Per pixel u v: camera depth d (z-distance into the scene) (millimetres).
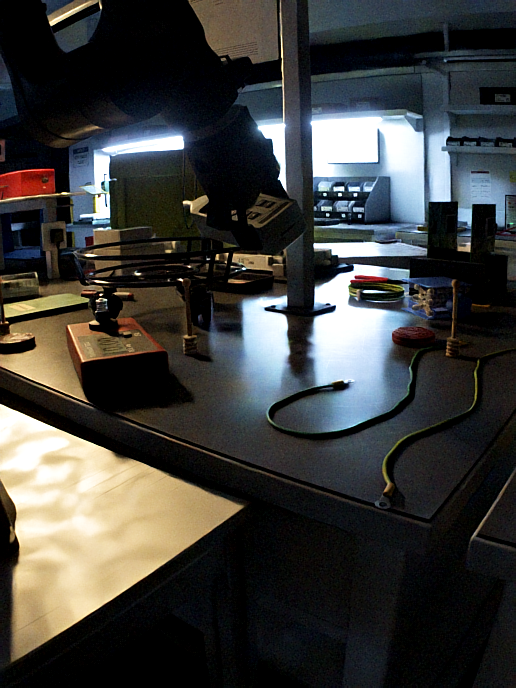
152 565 395
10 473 528
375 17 3446
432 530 389
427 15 3214
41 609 337
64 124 503
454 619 1093
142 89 458
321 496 445
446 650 1002
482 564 364
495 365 734
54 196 1582
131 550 413
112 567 390
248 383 696
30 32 471
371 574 468
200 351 836
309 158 1023
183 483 518
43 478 521
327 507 444
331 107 3742
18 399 819
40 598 348
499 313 1045
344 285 1361
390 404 615
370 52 6503
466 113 3311
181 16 494
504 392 634
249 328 965
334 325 973
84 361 656
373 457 494
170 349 850
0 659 284
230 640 495
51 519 451
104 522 450
